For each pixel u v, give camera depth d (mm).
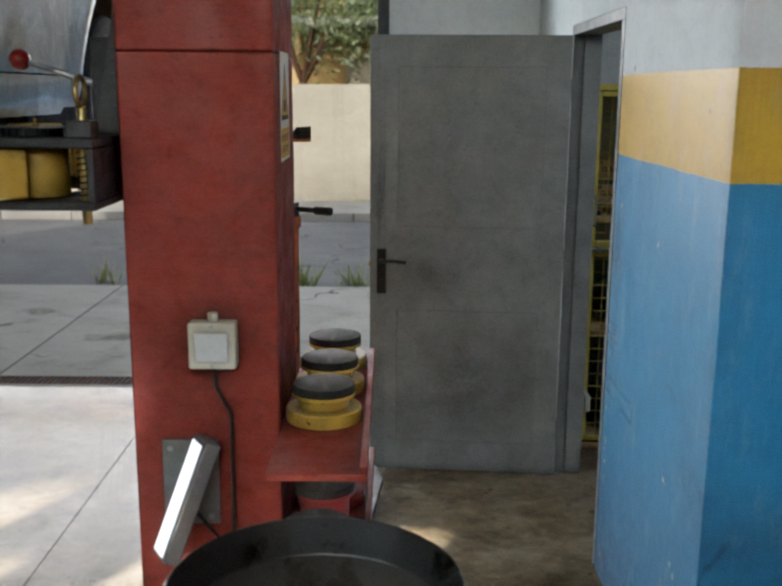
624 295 3268
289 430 1682
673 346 2699
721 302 2322
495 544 3884
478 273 4410
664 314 2790
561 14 4527
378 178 4358
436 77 4238
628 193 3224
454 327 4470
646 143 3001
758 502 2432
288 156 1786
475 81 4227
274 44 1566
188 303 1642
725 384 2366
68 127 1480
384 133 4313
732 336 2340
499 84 4221
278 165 1635
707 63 2427
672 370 2707
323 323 7555
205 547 1332
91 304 8156
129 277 1632
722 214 2309
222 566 1360
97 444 4941
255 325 1650
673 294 2703
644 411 3001
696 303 2499
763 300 2321
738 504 2433
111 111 1624
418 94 4261
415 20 5187
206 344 1611
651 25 2954
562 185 4292
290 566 1408
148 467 1705
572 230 4380
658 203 2861
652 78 2938
